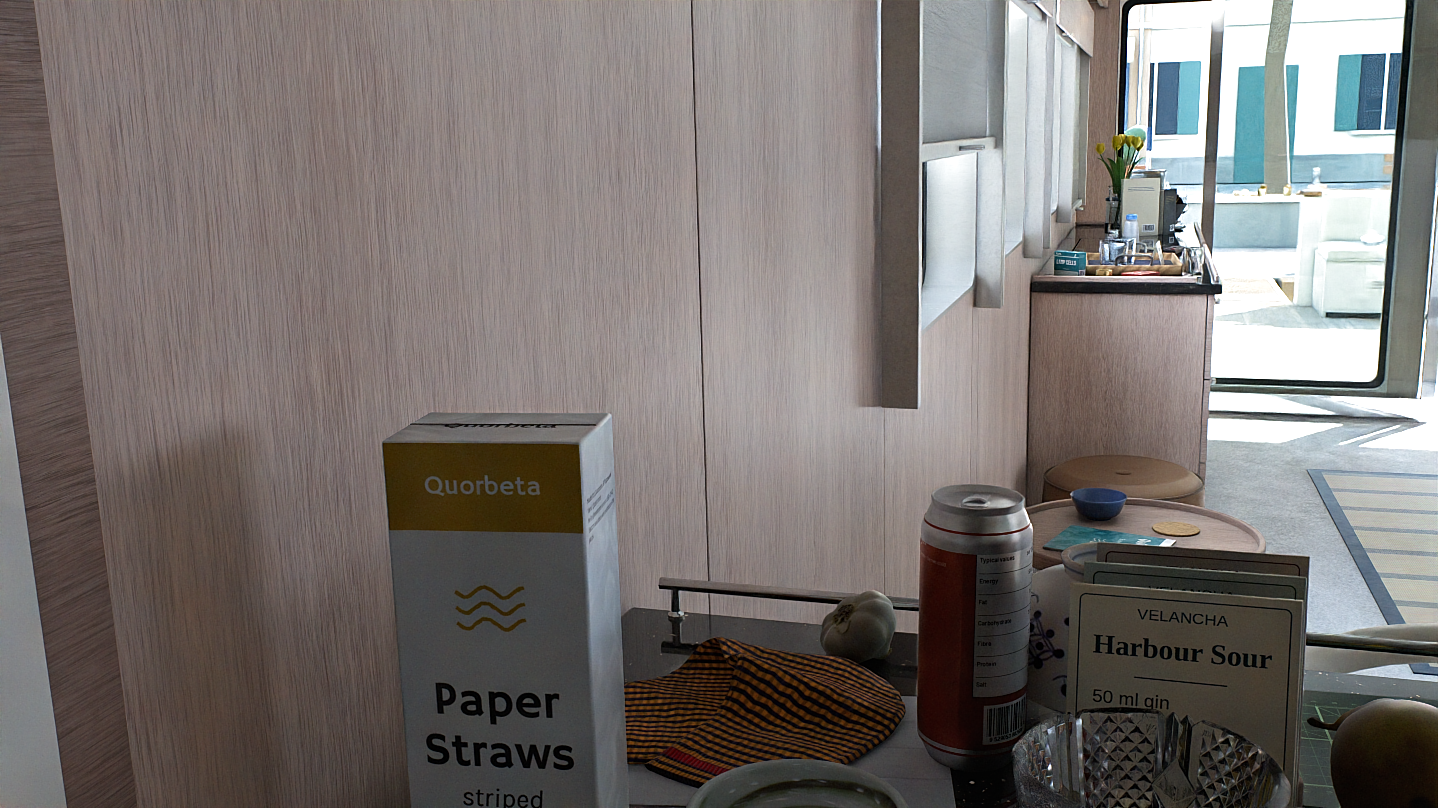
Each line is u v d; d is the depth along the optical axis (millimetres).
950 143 1939
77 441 409
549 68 735
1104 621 516
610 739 494
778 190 1196
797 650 793
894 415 1798
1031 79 3406
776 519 1233
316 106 532
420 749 486
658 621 846
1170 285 3657
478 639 473
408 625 476
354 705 575
